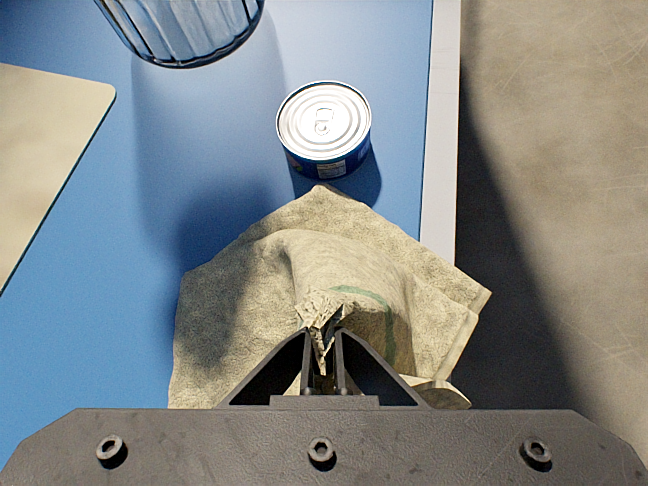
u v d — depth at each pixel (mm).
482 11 1581
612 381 1071
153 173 392
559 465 66
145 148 404
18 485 64
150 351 329
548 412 74
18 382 333
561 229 1234
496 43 1517
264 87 414
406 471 66
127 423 73
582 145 1326
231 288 318
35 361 338
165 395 315
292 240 258
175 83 431
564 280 1179
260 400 128
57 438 71
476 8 1590
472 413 74
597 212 1239
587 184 1276
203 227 364
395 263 290
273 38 437
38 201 394
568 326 1133
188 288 322
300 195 364
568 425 72
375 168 365
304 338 141
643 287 1146
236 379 304
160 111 419
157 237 366
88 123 422
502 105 1416
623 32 1467
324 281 180
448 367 284
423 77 394
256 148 388
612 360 1089
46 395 326
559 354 1110
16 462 68
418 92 389
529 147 1346
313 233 266
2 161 418
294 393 289
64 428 73
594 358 1096
